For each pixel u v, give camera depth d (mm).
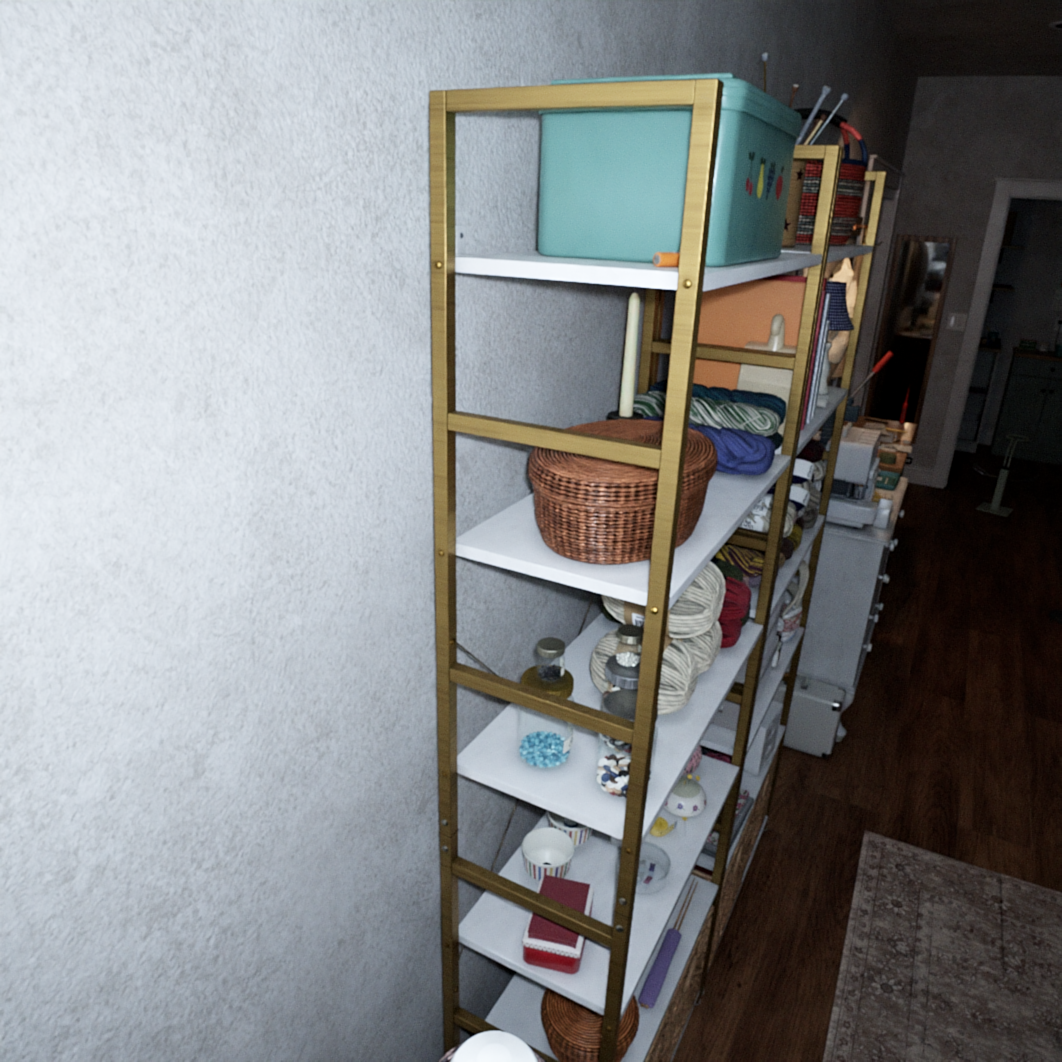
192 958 819
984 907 2219
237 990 895
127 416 627
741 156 817
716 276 772
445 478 937
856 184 1623
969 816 2576
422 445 999
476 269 851
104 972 718
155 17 574
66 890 664
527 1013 1473
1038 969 2027
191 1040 842
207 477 711
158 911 763
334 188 773
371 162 810
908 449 3546
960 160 5085
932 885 2294
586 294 1326
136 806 714
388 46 794
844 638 2802
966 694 3252
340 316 819
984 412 6518
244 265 697
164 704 720
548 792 1067
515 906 1300
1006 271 6486
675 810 1501
